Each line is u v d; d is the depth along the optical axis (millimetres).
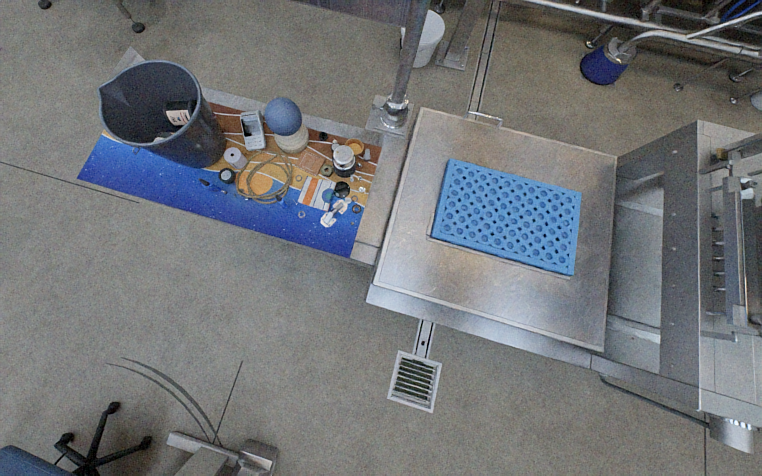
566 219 833
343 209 980
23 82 2102
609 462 1535
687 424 1581
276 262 1788
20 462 1138
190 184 1001
